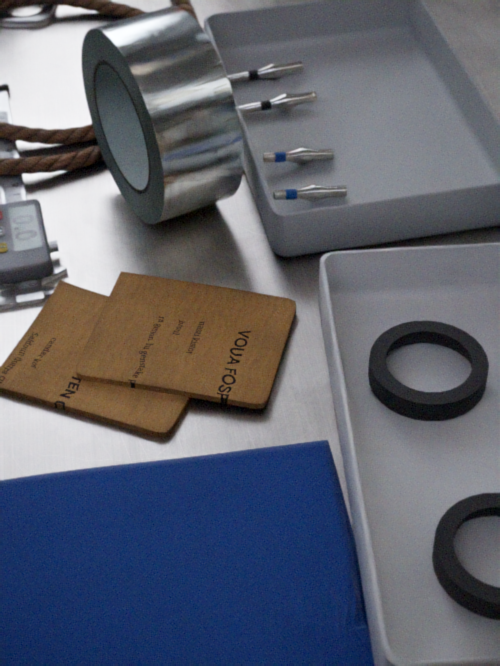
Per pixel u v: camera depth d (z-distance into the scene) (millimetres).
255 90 849
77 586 553
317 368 654
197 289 691
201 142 679
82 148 808
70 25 927
